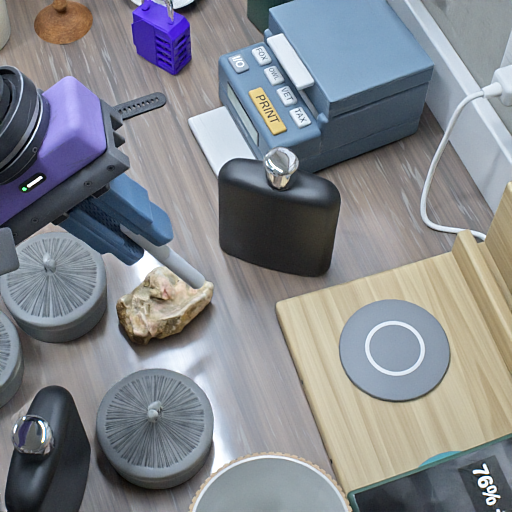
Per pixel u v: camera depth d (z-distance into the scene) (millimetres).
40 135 552
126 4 992
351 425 696
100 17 982
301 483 606
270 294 785
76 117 552
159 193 849
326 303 759
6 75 574
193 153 875
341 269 797
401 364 719
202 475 694
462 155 853
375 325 740
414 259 800
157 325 743
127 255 641
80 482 669
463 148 847
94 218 626
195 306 749
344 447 685
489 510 635
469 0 794
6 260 509
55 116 561
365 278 772
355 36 822
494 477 650
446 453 674
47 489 585
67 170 566
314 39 821
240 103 840
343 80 793
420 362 719
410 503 642
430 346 727
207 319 773
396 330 736
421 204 812
